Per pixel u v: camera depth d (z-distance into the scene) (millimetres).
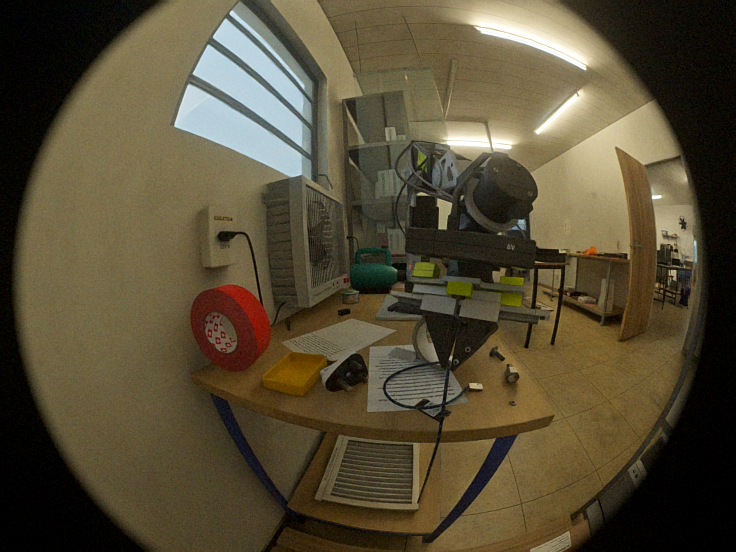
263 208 505
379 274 831
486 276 211
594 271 2011
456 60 1077
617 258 1258
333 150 1000
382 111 1211
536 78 910
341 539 331
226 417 294
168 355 240
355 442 683
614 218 1396
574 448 413
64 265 68
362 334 454
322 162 940
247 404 234
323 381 256
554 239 3170
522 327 1943
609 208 1462
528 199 148
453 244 178
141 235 199
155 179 205
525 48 585
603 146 1151
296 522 391
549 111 1345
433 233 188
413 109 2086
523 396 190
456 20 576
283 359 315
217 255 332
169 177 232
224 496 233
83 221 94
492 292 194
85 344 95
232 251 369
